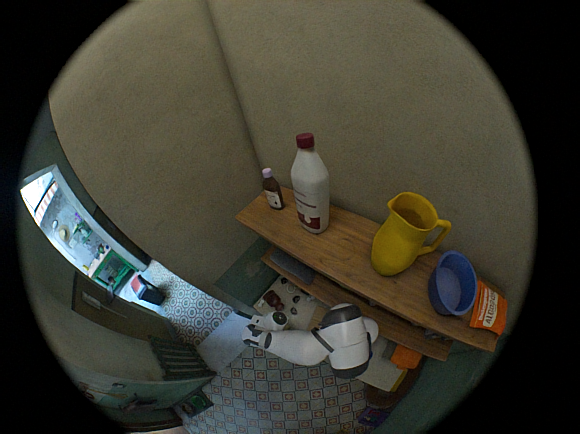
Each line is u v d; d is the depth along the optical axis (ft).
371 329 1.096
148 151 1.043
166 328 4.918
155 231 1.364
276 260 2.401
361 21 0.317
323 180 1.070
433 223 0.634
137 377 1.311
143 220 1.225
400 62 0.411
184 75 0.921
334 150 1.250
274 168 1.989
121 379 0.871
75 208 3.532
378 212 1.345
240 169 1.935
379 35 0.342
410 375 2.053
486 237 0.485
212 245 2.043
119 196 0.959
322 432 1.619
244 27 0.687
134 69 0.535
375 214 1.387
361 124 0.924
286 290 3.573
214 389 3.387
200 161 1.496
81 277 2.106
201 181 1.599
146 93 0.766
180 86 0.961
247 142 1.839
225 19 0.630
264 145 1.795
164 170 1.238
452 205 0.712
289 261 2.320
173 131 1.145
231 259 2.430
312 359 0.922
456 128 0.415
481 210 0.483
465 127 0.353
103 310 2.311
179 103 1.050
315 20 0.456
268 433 1.853
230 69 1.177
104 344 1.247
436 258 0.959
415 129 0.659
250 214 1.873
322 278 2.196
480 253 0.572
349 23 0.373
